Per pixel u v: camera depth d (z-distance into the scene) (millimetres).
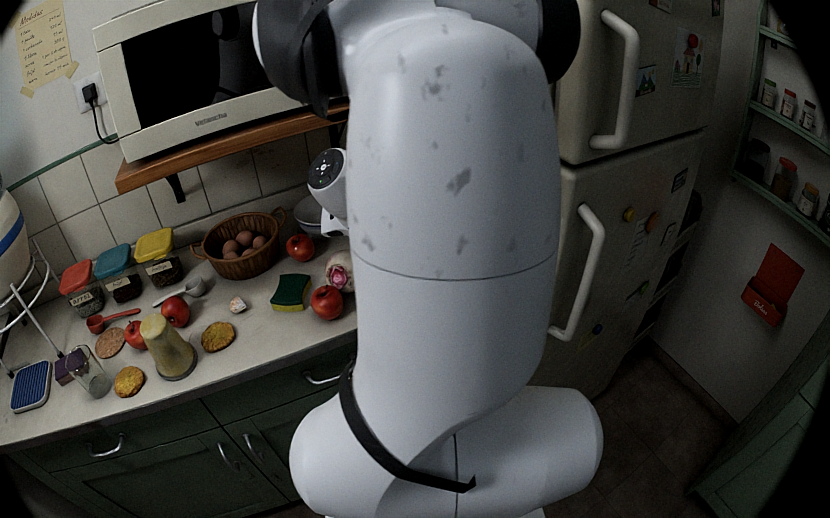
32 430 521
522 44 151
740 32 761
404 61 144
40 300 838
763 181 892
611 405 1449
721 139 1015
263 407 818
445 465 243
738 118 916
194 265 950
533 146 151
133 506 829
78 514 770
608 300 900
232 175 999
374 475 227
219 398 745
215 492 949
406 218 160
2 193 575
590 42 445
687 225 1282
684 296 1377
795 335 853
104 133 763
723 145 1016
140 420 674
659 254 943
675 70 564
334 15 183
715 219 1144
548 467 238
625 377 1546
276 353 722
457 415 196
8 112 572
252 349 731
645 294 1047
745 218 1011
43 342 729
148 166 558
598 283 813
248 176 1023
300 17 183
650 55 511
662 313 1517
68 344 729
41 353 699
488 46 139
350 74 192
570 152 555
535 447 244
